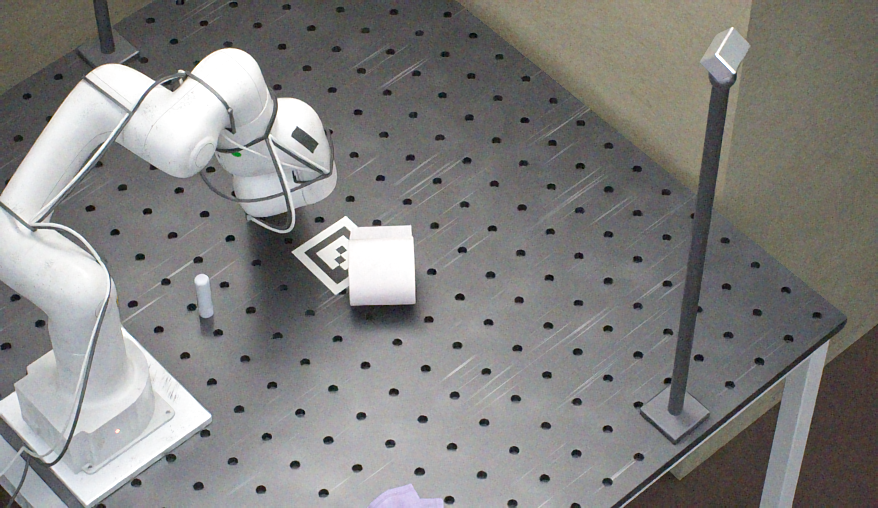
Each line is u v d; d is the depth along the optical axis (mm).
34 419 2707
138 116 2552
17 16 3883
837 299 3521
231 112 2564
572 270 2902
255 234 2938
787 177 3096
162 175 2997
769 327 2848
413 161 3010
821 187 3199
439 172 2998
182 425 2748
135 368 2706
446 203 2968
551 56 3137
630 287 2886
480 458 2735
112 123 2570
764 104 2902
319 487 2712
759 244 3175
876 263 3539
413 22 3158
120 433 2698
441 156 3015
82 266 2538
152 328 2851
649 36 2916
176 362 2820
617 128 3104
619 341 2836
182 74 2565
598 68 3057
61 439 2665
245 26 3155
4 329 2851
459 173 2997
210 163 3009
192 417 2754
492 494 2705
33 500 2706
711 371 2809
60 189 2612
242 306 2870
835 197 3258
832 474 3558
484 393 2791
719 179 2972
